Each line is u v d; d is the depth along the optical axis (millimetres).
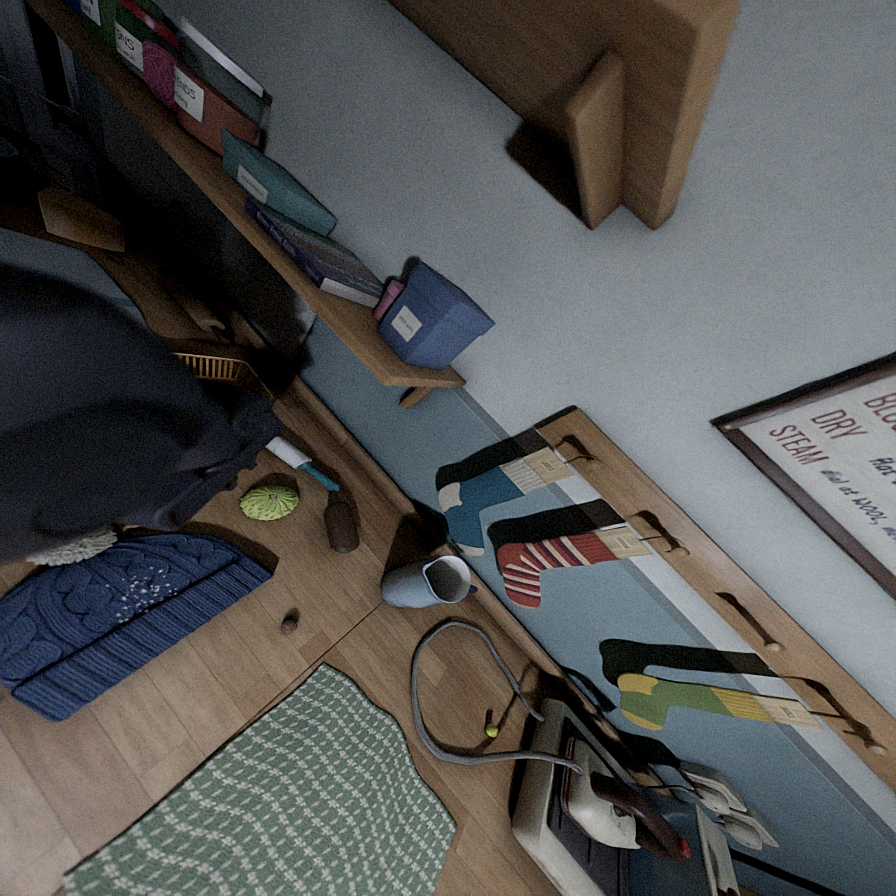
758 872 575
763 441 312
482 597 665
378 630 497
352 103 408
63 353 107
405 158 399
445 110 353
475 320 342
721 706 400
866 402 264
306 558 500
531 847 395
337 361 644
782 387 293
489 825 417
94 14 433
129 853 249
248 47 459
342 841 325
